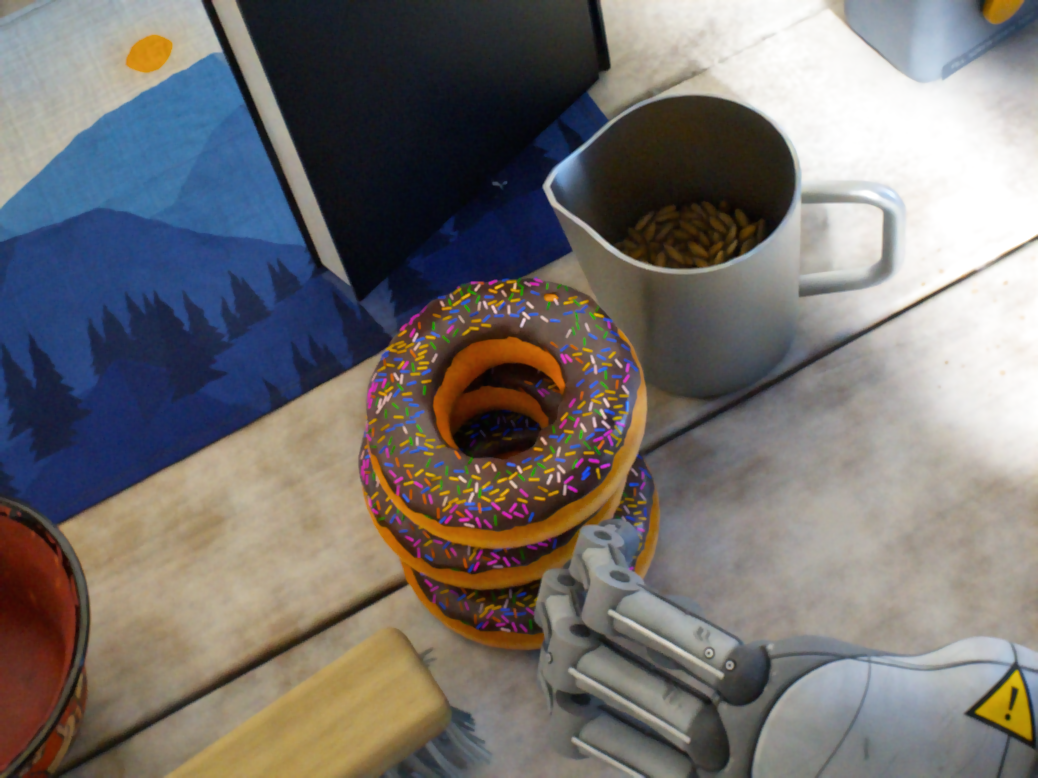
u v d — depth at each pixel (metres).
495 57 0.749
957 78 0.790
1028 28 0.800
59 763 0.650
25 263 0.815
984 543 0.658
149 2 0.906
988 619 0.640
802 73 0.806
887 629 0.645
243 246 0.800
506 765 0.639
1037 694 0.521
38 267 0.813
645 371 0.711
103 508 0.732
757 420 0.705
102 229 0.820
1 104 0.880
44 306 0.799
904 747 0.514
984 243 0.736
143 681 0.683
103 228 0.820
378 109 0.707
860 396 0.703
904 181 0.761
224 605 0.696
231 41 0.661
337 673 0.604
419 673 0.600
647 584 0.671
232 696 0.673
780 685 0.512
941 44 0.762
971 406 0.692
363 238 0.746
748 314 0.665
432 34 0.707
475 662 0.664
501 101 0.771
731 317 0.662
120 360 0.774
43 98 0.878
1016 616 0.639
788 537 0.673
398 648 0.606
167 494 0.731
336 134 0.694
